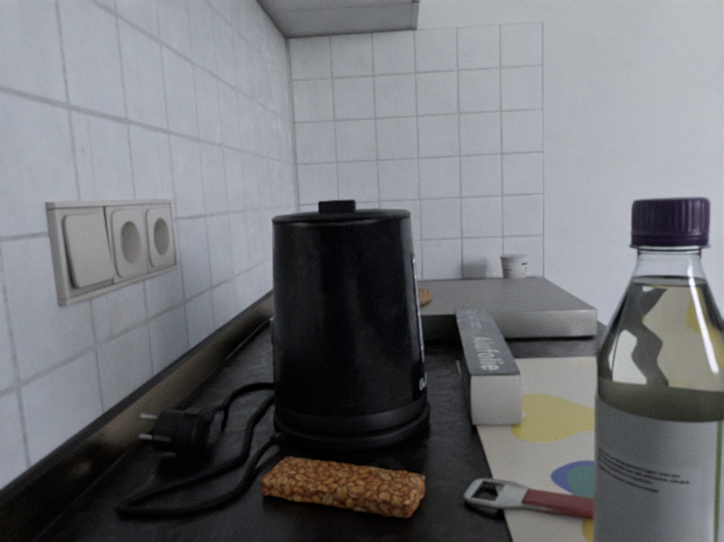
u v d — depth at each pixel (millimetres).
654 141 1379
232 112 931
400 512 391
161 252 629
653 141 1379
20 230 404
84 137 491
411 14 1258
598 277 1433
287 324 506
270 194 1178
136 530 396
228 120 907
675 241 257
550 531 367
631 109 1372
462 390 642
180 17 721
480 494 421
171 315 659
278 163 1266
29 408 407
